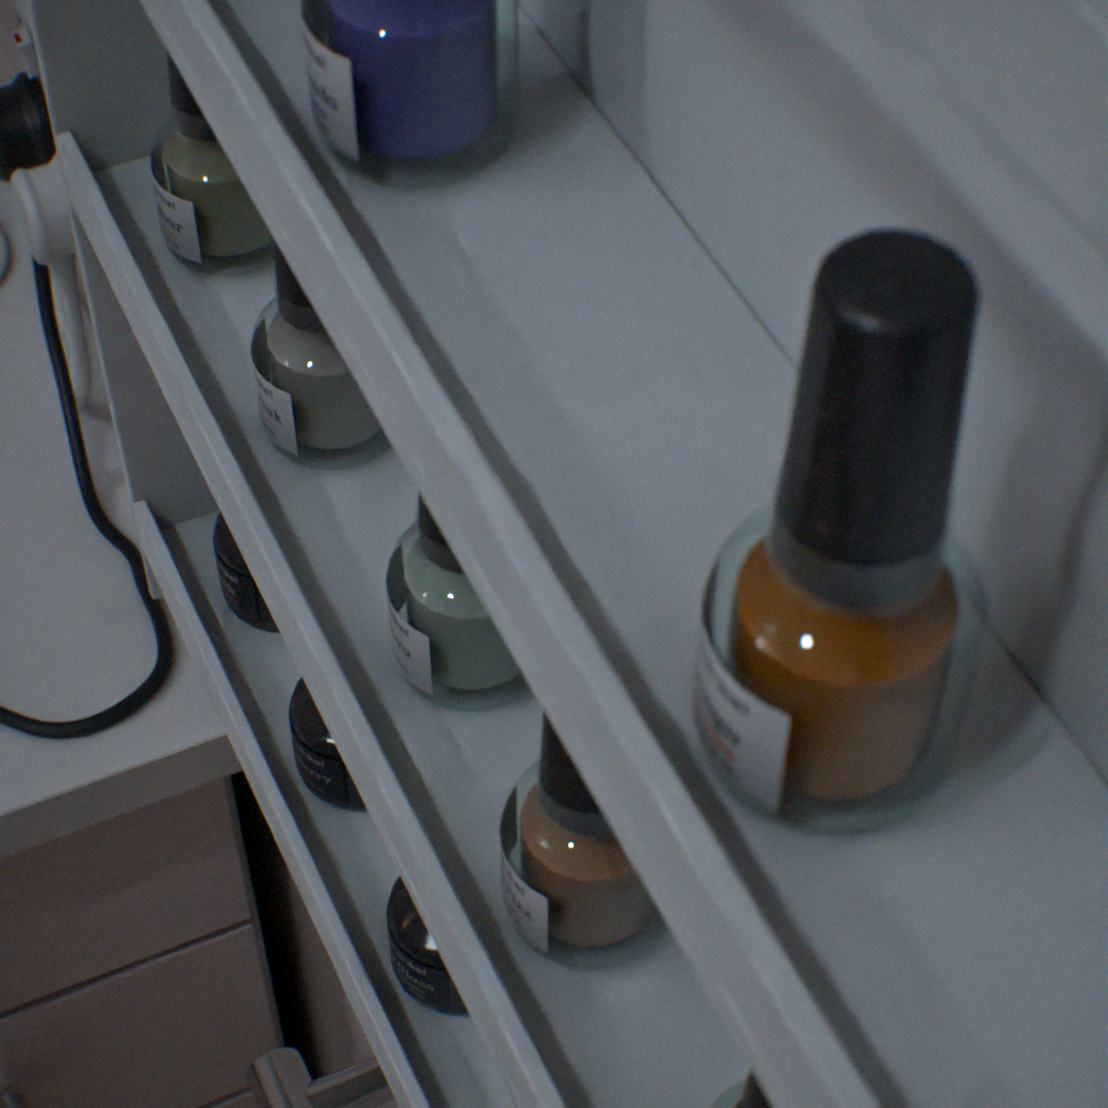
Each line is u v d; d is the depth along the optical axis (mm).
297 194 304
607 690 250
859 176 267
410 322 308
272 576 431
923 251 208
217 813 978
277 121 314
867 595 227
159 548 604
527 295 312
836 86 265
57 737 896
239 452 469
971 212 245
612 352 304
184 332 492
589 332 307
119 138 524
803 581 229
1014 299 243
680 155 316
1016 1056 236
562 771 356
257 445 470
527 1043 366
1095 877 251
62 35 496
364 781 411
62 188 851
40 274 952
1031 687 268
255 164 322
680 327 308
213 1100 1163
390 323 288
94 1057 1080
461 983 389
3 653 926
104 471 992
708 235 316
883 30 139
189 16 331
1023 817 256
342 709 409
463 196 325
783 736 239
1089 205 124
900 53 138
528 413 297
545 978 389
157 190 491
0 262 1071
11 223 1099
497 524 266
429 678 418
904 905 249
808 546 226
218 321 494
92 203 499
